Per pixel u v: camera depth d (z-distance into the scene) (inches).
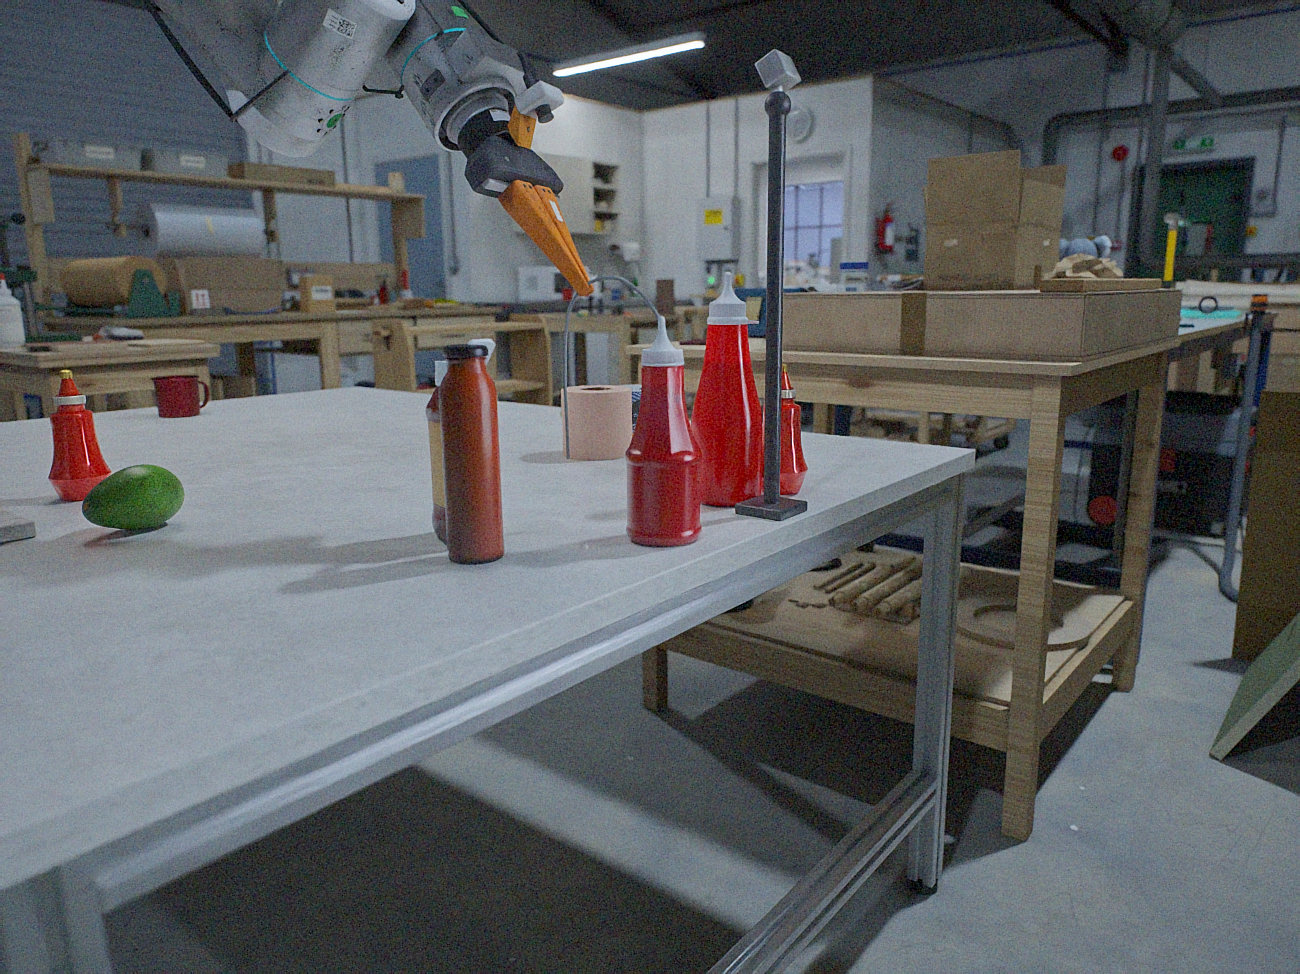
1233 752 78.92
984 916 58.75
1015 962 54.74
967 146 340.31
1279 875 62.53
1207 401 147.05
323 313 168.70
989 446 228.79
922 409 66.42
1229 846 65.79
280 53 35.11
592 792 73.62
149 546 36.31
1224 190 334.45
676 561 33.66
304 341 182.20
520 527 38.66
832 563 99.30
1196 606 114.54
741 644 80.34
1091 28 308.66
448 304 196.08
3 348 110.38
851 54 393.29
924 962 54.81
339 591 30.67
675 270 335.90
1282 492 91.26
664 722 85.34
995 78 371.07
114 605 29.50
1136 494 87.27
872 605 83.01
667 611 33.55
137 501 37.52
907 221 301.99
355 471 50.93
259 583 31.59
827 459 53.14
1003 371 61.20
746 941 44.17
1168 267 114.02
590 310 233.27
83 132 243.97
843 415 110.06
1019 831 66.58
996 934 57.11
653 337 319.39
